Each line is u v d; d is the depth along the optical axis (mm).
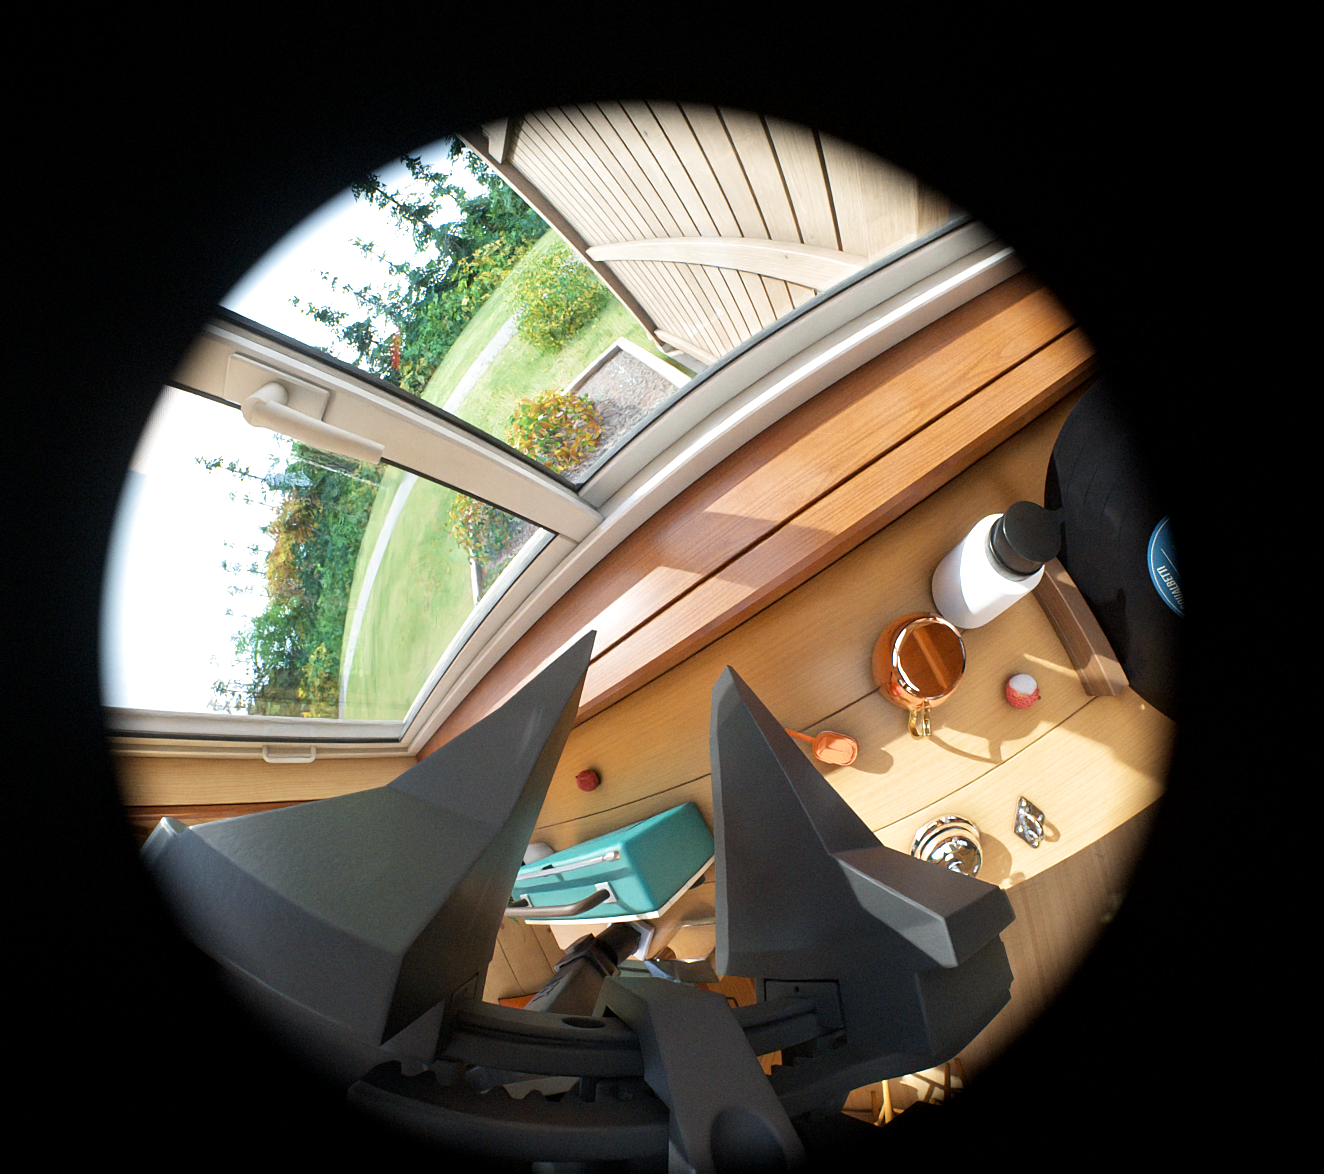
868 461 178
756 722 67
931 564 252
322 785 408
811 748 315
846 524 189
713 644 400
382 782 521
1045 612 166
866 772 275
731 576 238
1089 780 116
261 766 318
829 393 194
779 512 219
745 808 63
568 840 507
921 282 115
